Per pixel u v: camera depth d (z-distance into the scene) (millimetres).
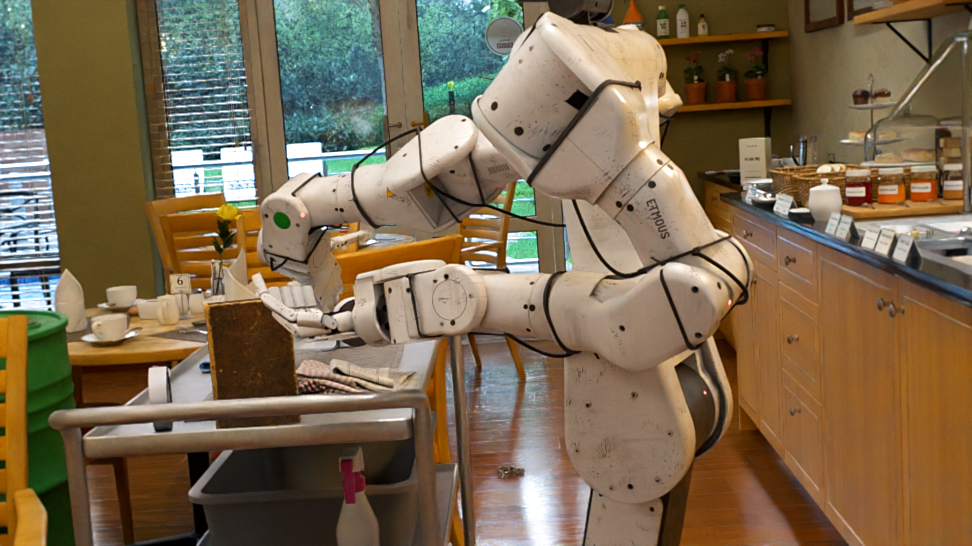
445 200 1861
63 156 6544
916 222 3227
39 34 6462
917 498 2549
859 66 5132
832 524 3589
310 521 2033
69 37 6460
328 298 2115
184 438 1651
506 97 1299
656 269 1262
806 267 3409
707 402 1565
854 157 5295
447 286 1421
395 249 2900
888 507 2763
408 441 2504
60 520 2463
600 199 1283
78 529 1670
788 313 3680
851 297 2962
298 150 18359
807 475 3560
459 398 2548
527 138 1304
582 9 1483
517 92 1291
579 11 1480
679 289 1248
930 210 3343
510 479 4242
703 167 6471
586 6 1492
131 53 6476
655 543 1534
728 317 5859
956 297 2149
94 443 1654
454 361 2539
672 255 1262
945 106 4146
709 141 6453
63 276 3554
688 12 6368
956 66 4021
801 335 3525
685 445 1443
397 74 6645
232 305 1694
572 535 3645
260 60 6644
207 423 1767
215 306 1689
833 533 3516
